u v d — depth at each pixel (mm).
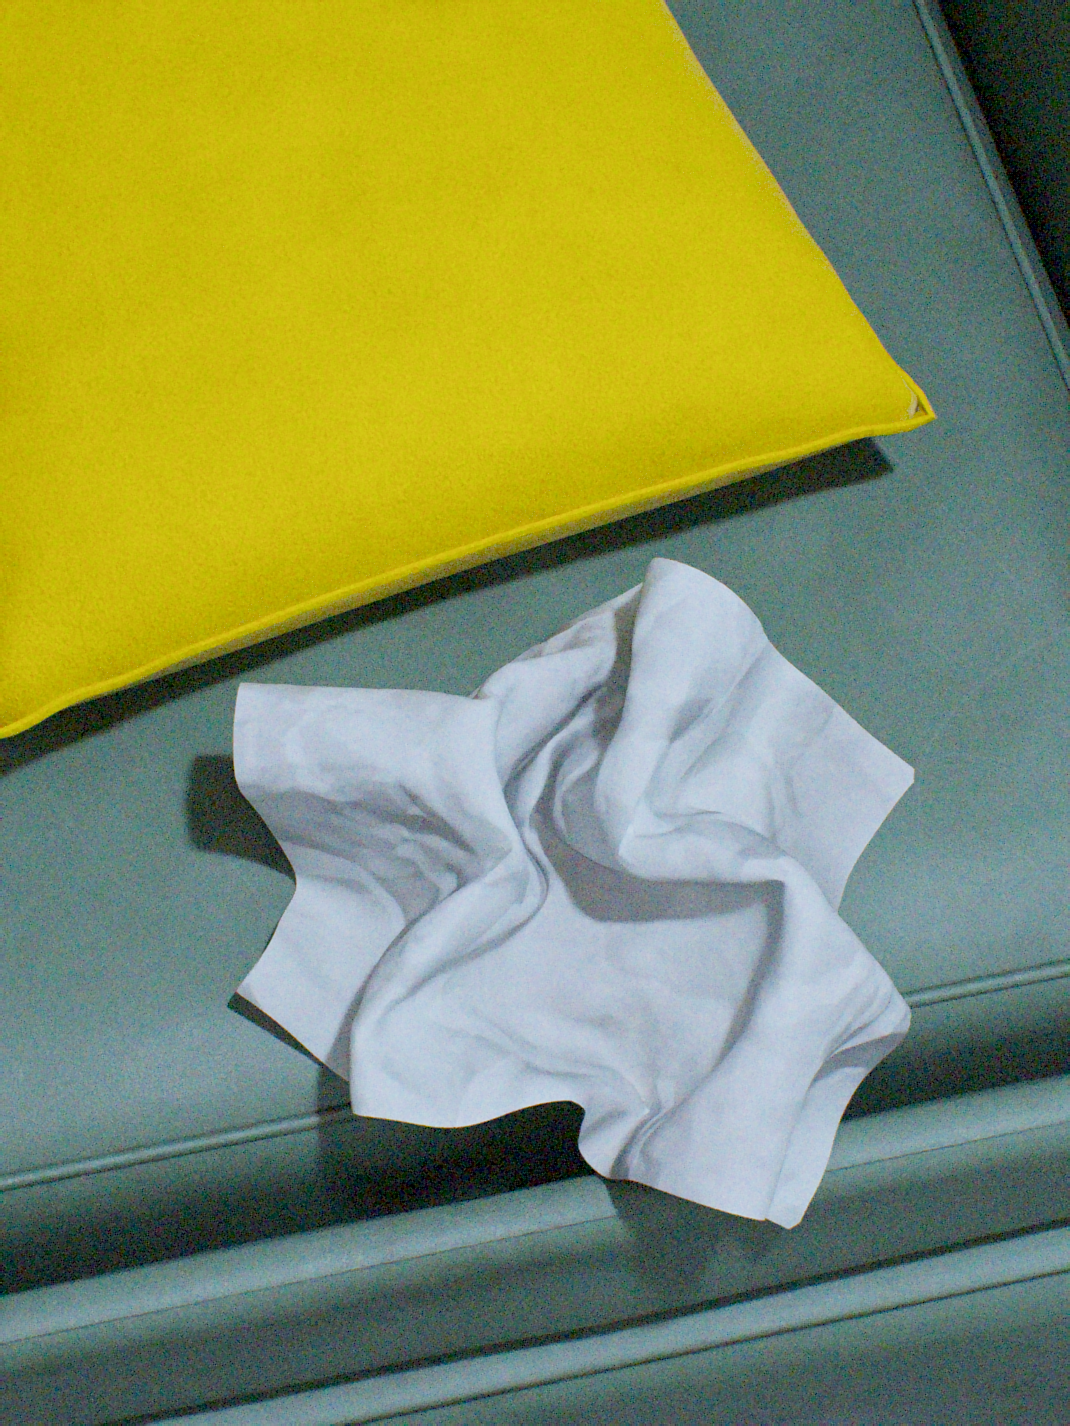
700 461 1330
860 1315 1352
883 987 1243
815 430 1340
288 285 1300
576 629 1323
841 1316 1350
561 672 1275
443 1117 1224
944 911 1308
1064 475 1414
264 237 1308
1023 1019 1313
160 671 1298
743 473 1353
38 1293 1236
